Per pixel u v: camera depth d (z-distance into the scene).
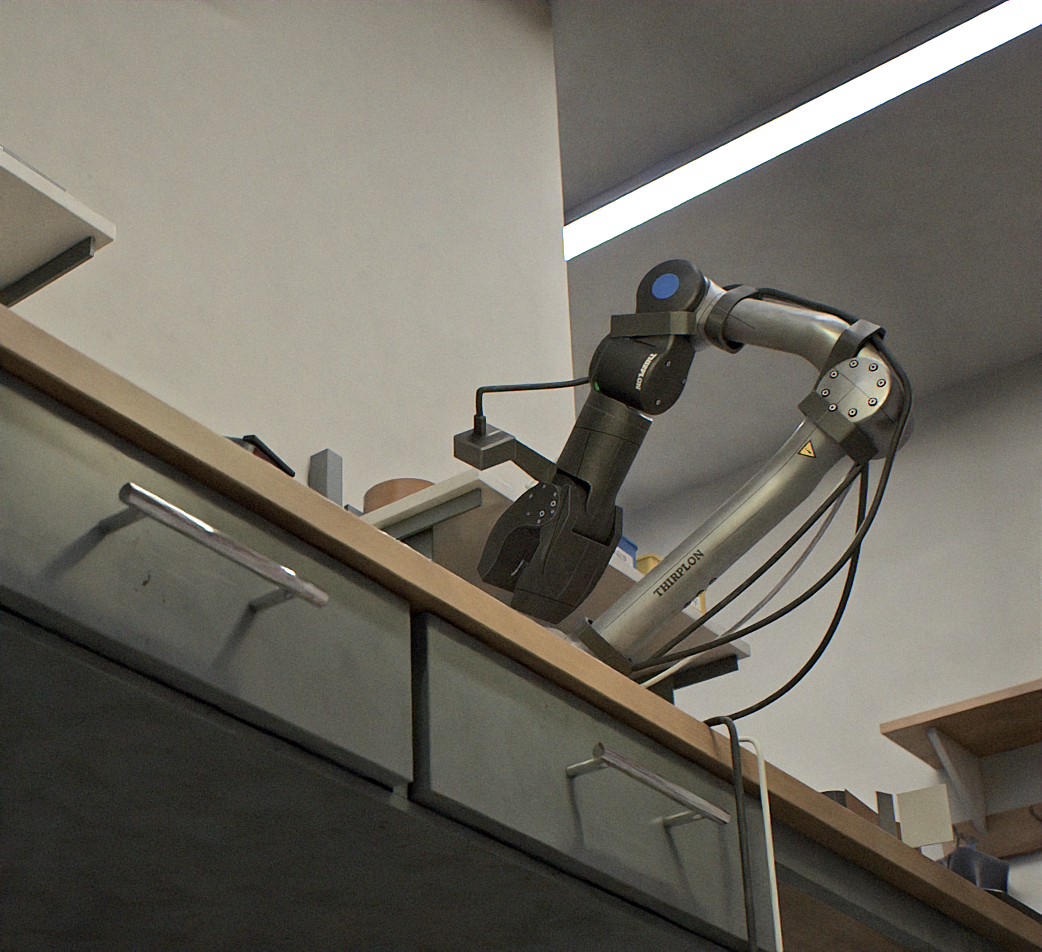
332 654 1.282
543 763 1.429
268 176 2.640
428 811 1.342
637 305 1.877
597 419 1.877
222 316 2.479
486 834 1.404
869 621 4.354
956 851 3.969
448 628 1.388
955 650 4.186
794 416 4.521
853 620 4.383
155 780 1.290
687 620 2.588
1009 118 3.627
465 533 2.407
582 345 4.304
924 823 1.834
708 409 4.508
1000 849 3.957
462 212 2.993
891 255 3.992
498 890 1.453
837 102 3.519
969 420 4.337
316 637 1.274
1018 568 4.144
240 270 2.534
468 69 3.133
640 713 1.526
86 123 2.387
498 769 1.385
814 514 1.734
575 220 3.883
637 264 4.047
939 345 4.258
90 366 1.167
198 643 1.188
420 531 2.383
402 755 1.307
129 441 1.200
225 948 1.598
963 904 1.875
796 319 1.790
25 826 1.372
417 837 1.364
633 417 1.869
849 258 4.005
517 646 1.427
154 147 2.473
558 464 1.904
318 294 2.649
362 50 2.910
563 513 1.873
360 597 1.322
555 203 3.224
